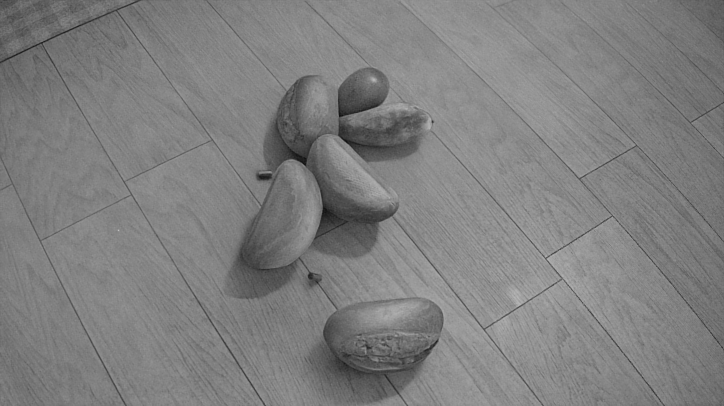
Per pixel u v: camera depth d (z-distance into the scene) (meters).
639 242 1.035
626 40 1.252
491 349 0.947
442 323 0.903
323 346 0.943
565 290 0.992
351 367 0.931
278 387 0.916
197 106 1.127
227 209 1.037
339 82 1.159
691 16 1.313
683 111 1.172
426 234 1.027
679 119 1.162
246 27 1.217
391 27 1.228
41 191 1.046
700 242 1.040
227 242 1.012
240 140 1.097
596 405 0.913
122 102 1.130
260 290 0.978
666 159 1.115
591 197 1.070
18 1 1.250
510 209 1.053
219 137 1.098
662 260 1.022
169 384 0.913
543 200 1.063
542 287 0.993
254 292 0.977
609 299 0.988
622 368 0.939
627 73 1.207
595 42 1.241
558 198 1.066
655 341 0.959
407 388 0.920
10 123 1.108
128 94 1.138
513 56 1.207
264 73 1.164
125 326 0.948
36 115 1.116
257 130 1.107
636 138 1.133
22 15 1.230
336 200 0.965
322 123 1.019
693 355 0.950
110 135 1.097
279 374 0.924
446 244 1.020
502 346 0.950
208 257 1.000
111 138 1.094
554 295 0.988
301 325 0.956
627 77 1.202
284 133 1.050
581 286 0.996
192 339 0.943
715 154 1.129
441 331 0.958
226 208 1.038
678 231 1.048
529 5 1.279
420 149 1.099
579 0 1.299
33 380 0.908
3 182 1.053
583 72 1.199
